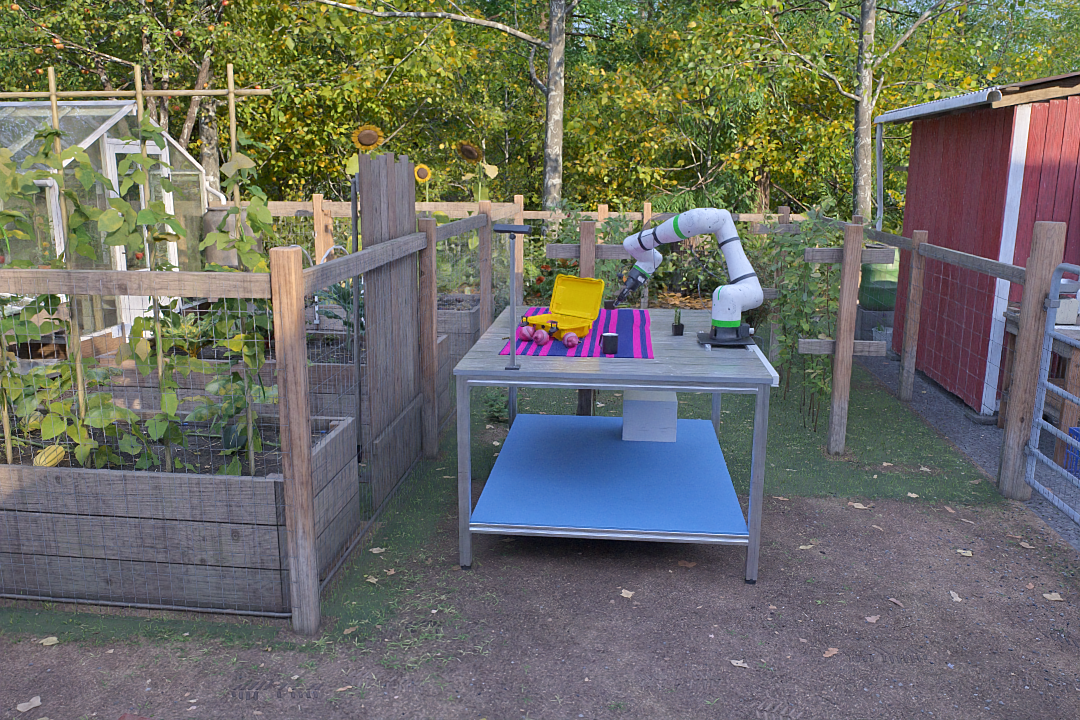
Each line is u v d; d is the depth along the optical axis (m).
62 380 3.413
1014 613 3.341
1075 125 5.412
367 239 3.952
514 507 3.783
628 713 2.723
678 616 3.319
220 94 3.182
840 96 12.997
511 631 3.206
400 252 4.286
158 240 3.259
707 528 3.570
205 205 8.857
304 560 3.102
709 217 4.021
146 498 3.280
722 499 3.884
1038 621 3.280
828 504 4.435
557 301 4.339
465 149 8.760
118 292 2.978
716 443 4.677
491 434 5.578
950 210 6.497
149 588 3.367
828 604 3.412
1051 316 4.192
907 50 13.588
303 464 3.021
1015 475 4.469
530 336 4.010
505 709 2.741
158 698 2.781
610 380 3.445
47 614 3.292
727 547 3.927
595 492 3.963
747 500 4.486
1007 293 5.678
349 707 2.746
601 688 2.855
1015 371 4.427
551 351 3.820
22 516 3.361
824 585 3.569
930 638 3.162
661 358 3.706
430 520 4.170
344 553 3.485
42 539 3.374
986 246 5.811
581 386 3.462
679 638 3.162
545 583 3.579
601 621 3.280
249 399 3.364
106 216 3.181
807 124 13.040
